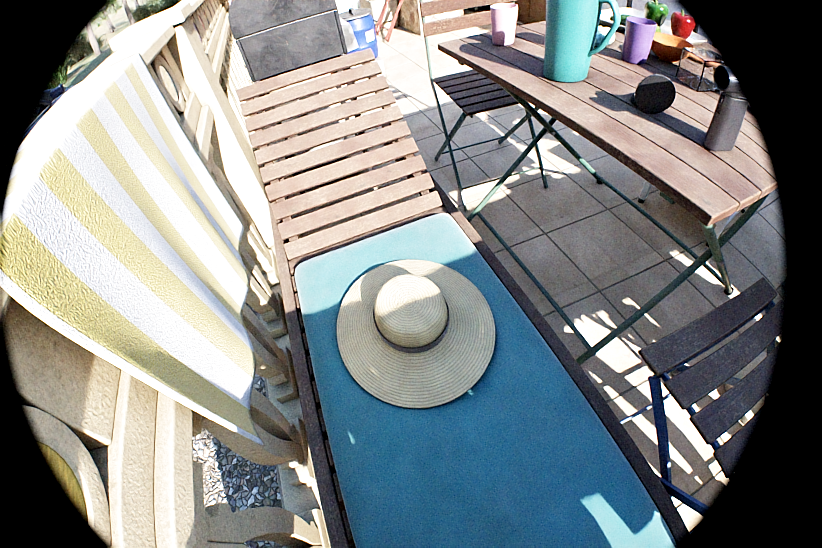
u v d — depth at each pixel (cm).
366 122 120.3
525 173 169.1
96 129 39.0
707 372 52.8
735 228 75.0
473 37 99.7
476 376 70.1
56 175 29.6
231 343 58.5
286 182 114.6
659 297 87.2
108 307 33.1
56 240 27.9
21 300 21.6
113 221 37.6
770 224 124.6
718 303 107.8
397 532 55.8
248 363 62.9
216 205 81.2
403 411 69.2
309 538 72.0
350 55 126.5
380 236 104.0
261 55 126.3
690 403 50.4
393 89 261.0
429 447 63.9
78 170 33.5
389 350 75.7
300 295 95.5
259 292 110.1
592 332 110.4
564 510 53.8
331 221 112.3
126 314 35.9
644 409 84.5
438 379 70.7
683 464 80.3
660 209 140.2
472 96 132.3
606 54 80.0
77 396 29.3
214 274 66.1
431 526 55.5
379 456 64.4
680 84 66.0
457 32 339.9
